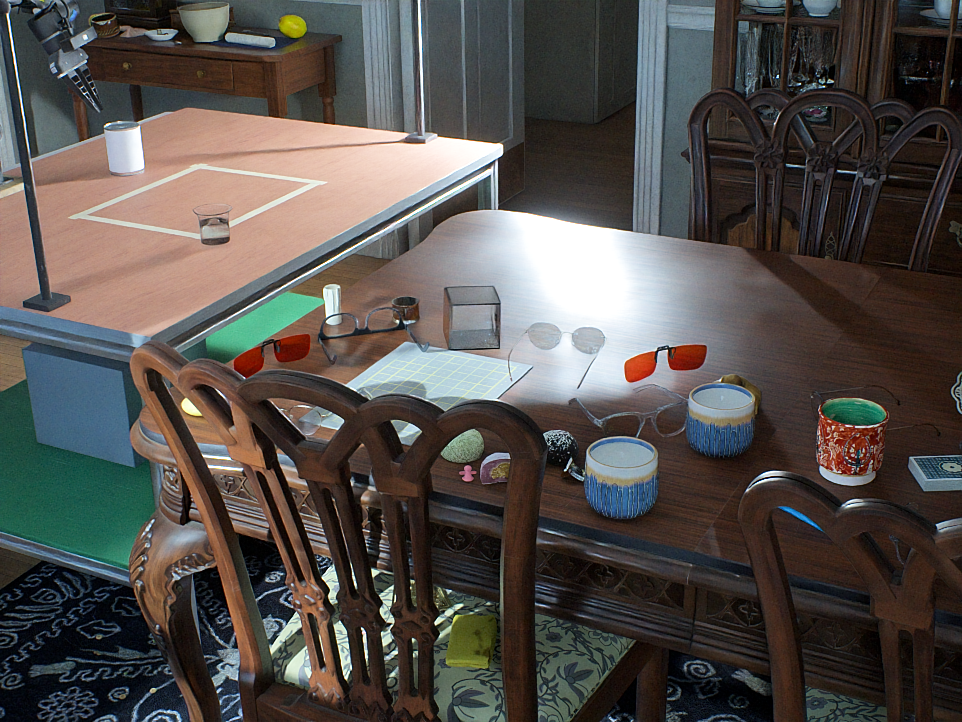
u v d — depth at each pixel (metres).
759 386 2.011
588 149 6.083
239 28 4.697
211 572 3.013
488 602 2.066
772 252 2.531
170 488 1.976
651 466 1.651
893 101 2.637
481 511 1.725
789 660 1.452
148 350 1.612
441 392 2.005
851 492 1.725
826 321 2.229
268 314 3.766
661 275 2.433
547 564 1.734
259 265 2.670
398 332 2.219
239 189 3.129
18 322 2.510
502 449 1.846
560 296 2.350
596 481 1.658
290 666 1.962
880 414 1.747
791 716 1.499
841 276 2.413
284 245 2.774
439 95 4.776
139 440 1.934
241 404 1.565
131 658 2.733
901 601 1.307
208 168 3.288
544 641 1.976
